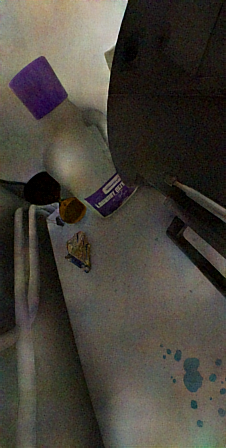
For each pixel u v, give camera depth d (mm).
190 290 176
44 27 266
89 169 200
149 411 134
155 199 280
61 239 343
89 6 279
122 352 172
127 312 194
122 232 273
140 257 229
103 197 252
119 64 90
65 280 272
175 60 54
